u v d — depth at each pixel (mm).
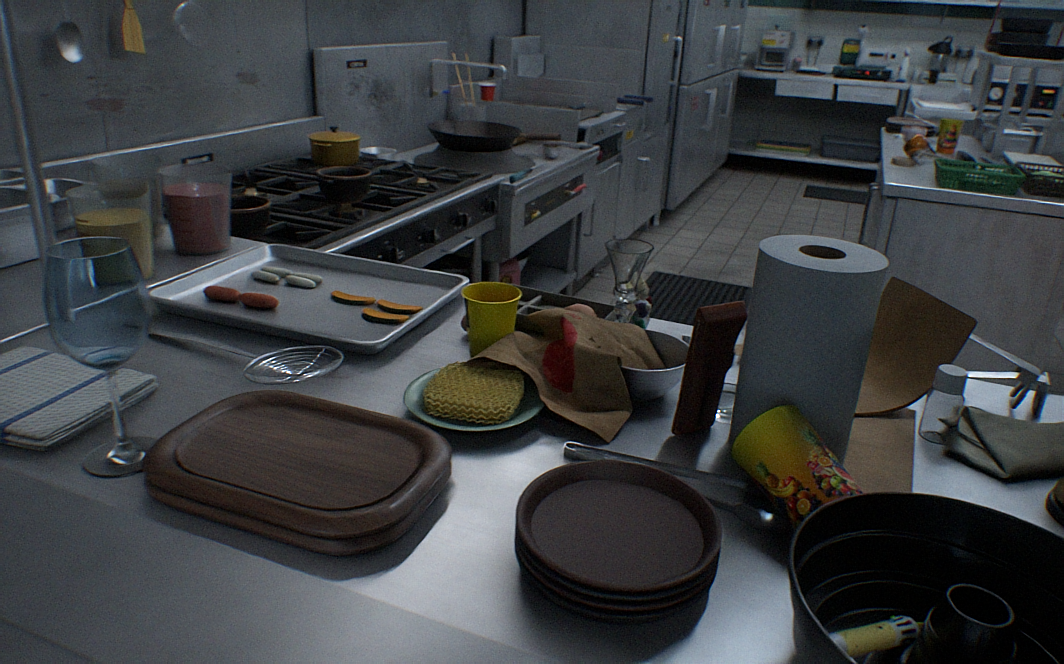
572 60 4245
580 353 922
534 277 3468
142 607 537
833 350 754
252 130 2441
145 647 505
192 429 790
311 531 660
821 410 779
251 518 687
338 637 521
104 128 2019
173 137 2230
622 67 4158
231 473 728
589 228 3635
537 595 639
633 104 3897
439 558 674
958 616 515
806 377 767
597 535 658
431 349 1070
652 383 924
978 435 918
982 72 4587
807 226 5343
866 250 796
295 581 568
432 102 3426
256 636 518
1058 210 2282
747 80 7310
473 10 3738
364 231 1900
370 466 750
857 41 6597
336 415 831
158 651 503
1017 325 2433
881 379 1007
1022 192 2398
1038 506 795
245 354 997
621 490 721
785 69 6648
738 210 5667
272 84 2564
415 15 3277
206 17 2171
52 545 590
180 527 695
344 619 536
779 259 751
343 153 2490
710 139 5843
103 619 525
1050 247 2329
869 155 6663
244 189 2188
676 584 591
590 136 3400
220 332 1085
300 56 2666
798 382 771
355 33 2920
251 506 678
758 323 789
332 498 700
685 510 697
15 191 1359
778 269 754
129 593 549
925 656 530
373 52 2951
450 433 867
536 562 616
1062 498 770
